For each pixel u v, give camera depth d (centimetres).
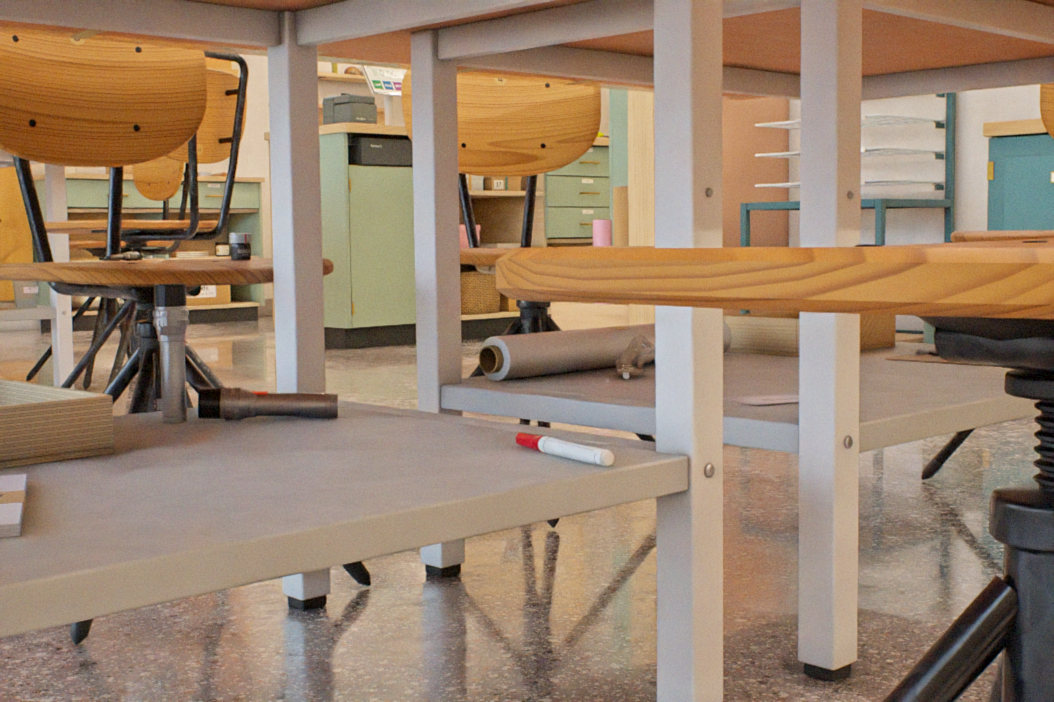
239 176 794.1
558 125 258.0
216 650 154.0
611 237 486.1
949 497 236.4
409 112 249.2
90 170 730.7
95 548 88.5
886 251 38.6
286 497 105.0
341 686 141.2
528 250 50.9
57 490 109.1
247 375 461.1
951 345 53.9
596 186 653.2
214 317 751.3
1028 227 373.0
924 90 233.0
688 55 119.3
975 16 154.5
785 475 259.7
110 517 98.3
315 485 109.9
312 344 168.2
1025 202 373.1
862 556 194.5
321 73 808.4
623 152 501.9
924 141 454.6
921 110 454.6
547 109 257.8
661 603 125.9
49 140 188.7
